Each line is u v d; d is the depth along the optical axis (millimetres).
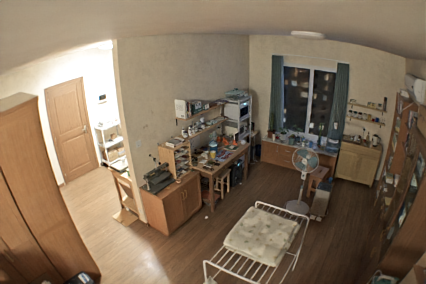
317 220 3422
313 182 4132
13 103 1493
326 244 2935
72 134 4360
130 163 3006
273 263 1687
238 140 4401
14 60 957
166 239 3196
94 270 2343
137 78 2763
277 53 4559
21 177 1478
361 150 3946
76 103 4303
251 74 5145
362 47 3602
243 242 1892
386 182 2714
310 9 663
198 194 3625
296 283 2399
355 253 2647
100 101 4743
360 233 2992
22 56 908
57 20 424
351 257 2599
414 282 1187
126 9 595
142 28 1461
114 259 2752
